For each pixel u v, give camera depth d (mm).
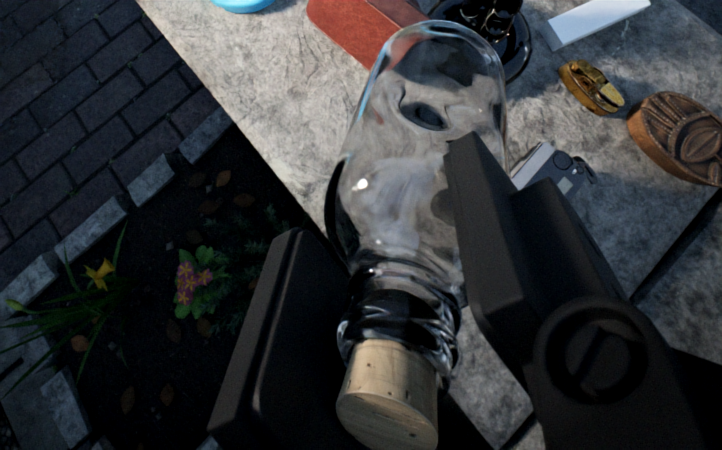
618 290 66
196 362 1139
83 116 1470
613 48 479
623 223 424
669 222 421
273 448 66
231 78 498
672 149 409
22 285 1201
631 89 464
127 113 1459
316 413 73
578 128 455
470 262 63
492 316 54
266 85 492
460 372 394
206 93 1464
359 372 73
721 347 387
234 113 489
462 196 73
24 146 1455
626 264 413
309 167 461
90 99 1488
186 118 1441
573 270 61
